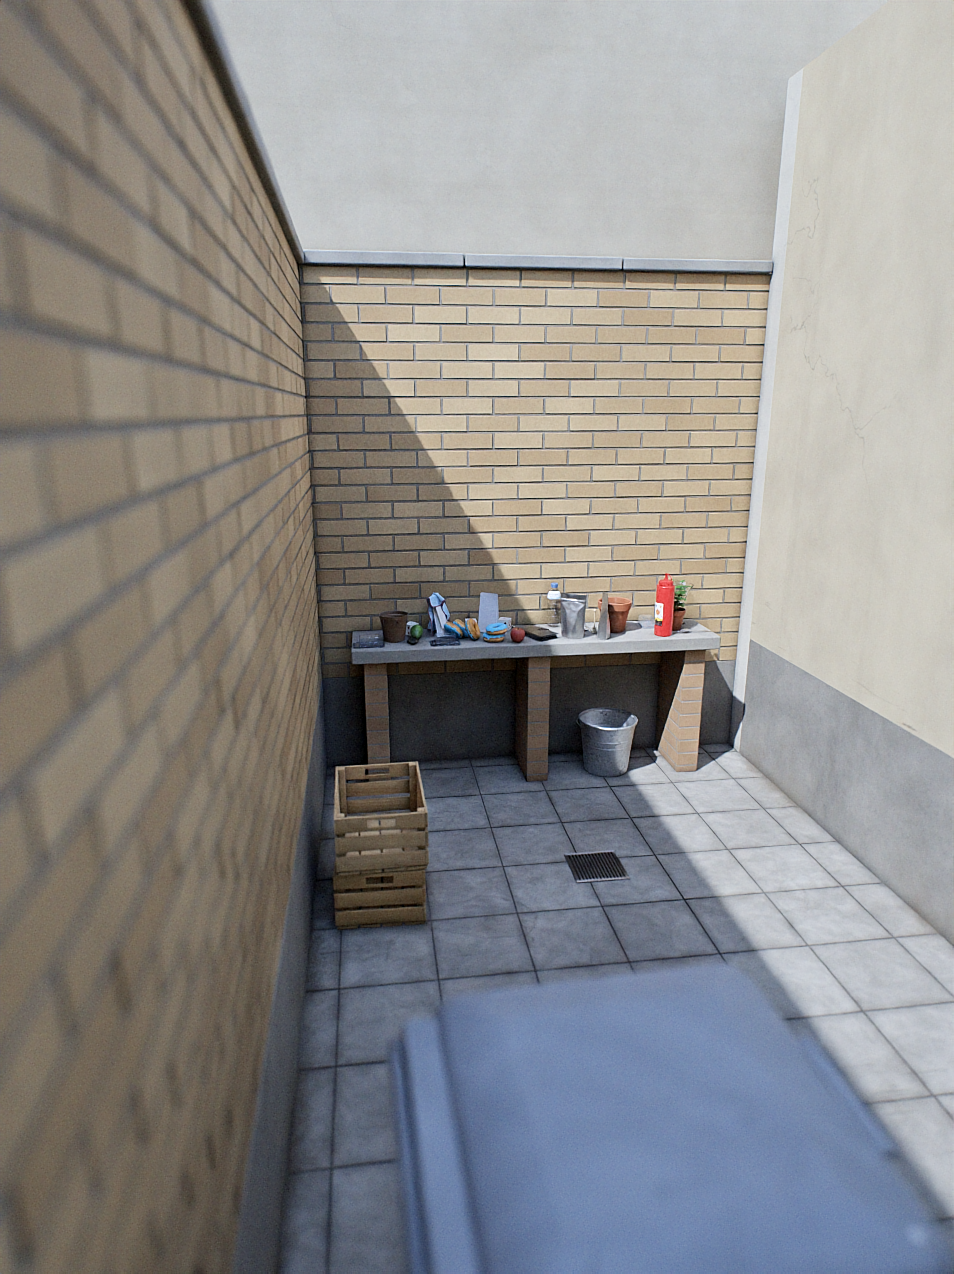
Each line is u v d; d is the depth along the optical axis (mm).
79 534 671
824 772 3305
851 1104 981
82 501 683
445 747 3984
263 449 1952
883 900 2843
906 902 2821
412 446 3573
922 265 2617
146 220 940
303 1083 2075
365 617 3753
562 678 3967
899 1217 814
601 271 3483
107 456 755
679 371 3640
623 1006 1093
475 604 3808
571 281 3476
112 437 772
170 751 943
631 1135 898
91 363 720
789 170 3392
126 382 825
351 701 3855
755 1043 1031
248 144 1832
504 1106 942
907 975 2465
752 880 2966
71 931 629
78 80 723
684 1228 798
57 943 594
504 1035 1044
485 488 3666
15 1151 514
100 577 719
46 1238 554
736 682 4073
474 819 3416
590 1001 1106
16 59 582
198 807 1079
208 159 1345
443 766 3927
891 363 2789
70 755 634
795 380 3409
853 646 3073
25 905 545
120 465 793
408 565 3716
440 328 3459
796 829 3326
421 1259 811
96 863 680
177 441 1048
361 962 2531
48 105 640
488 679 3917
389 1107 2003
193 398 1154
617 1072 984
